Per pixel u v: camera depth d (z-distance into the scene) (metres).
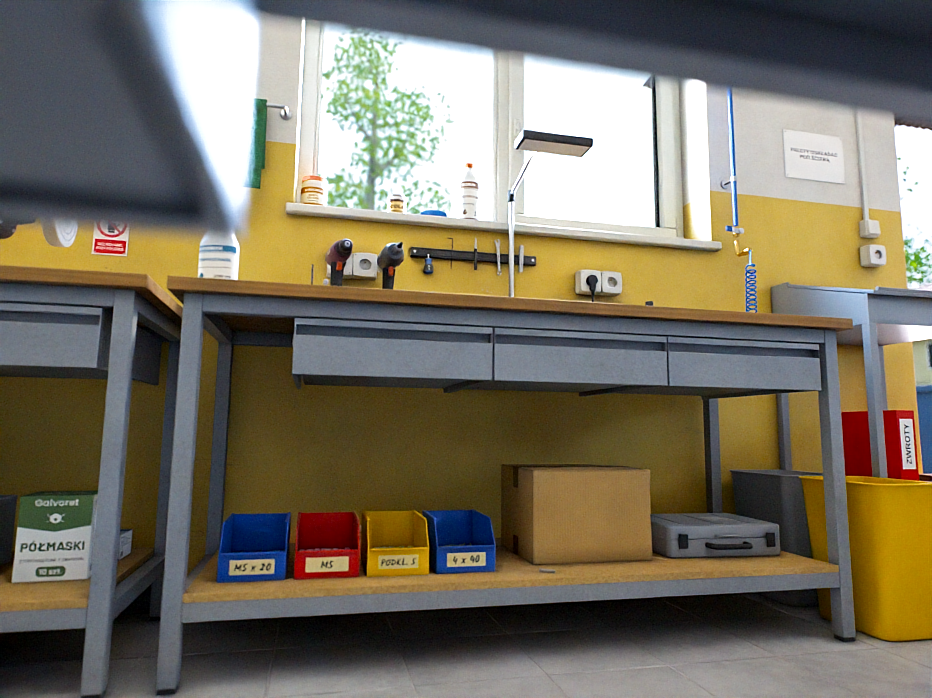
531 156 2.078
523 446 2.236
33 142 0.267
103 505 1.331
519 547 1.795
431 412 2.175
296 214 2.150
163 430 1.889
